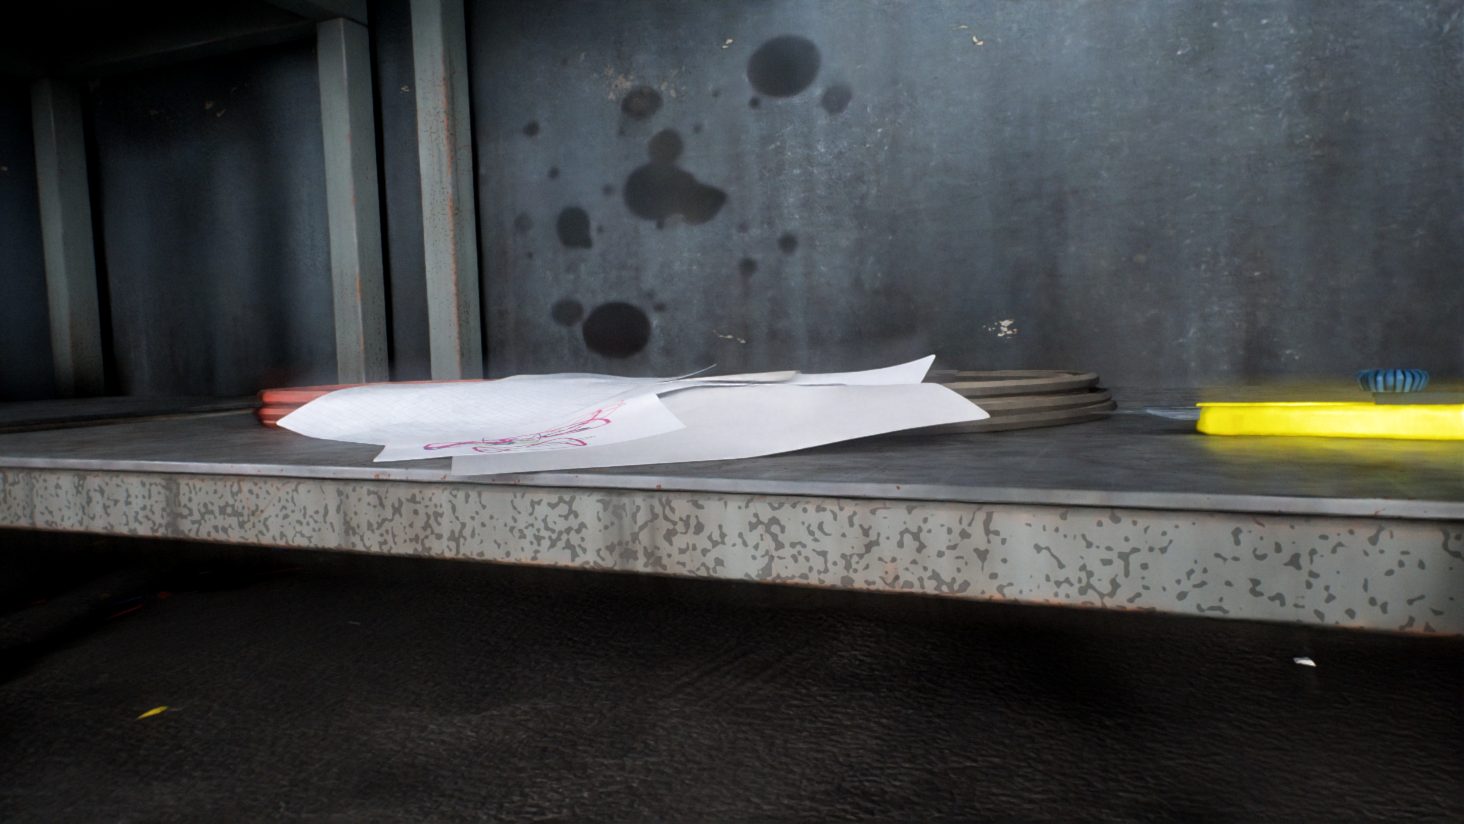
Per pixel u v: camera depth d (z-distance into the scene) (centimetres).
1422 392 36.9
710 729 53.8
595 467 34.6
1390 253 73.4
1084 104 81.0
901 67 86.7
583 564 33.5
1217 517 25.5
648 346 99.2
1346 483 26.3
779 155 92.0
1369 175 73.5
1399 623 24.0
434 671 65.1
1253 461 31.3
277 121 116.9
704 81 94.4
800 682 60.8
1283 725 52.4
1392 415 36.3
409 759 51.1
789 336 93.0
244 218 120.4
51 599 89.0
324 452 43.2
